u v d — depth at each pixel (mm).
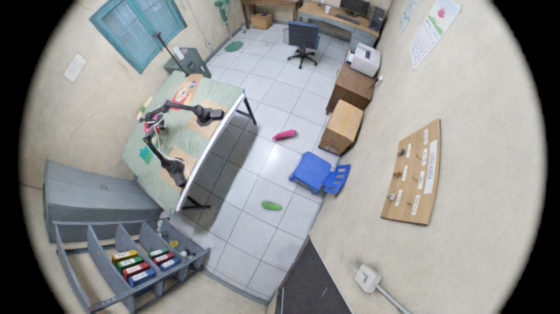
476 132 193
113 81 1001
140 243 1271
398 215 451
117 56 865
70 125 572
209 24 1921
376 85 1312
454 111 295
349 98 1567
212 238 1783
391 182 593
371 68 1354
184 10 1301
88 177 904
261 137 2069
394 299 254
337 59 2387
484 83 138
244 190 1918
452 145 293
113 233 962
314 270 1095
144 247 1261
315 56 2409
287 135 2015
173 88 1459
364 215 733
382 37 1594
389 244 434
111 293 398
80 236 482
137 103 1547
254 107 2182
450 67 299
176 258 1213
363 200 828
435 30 351
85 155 909
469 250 126
